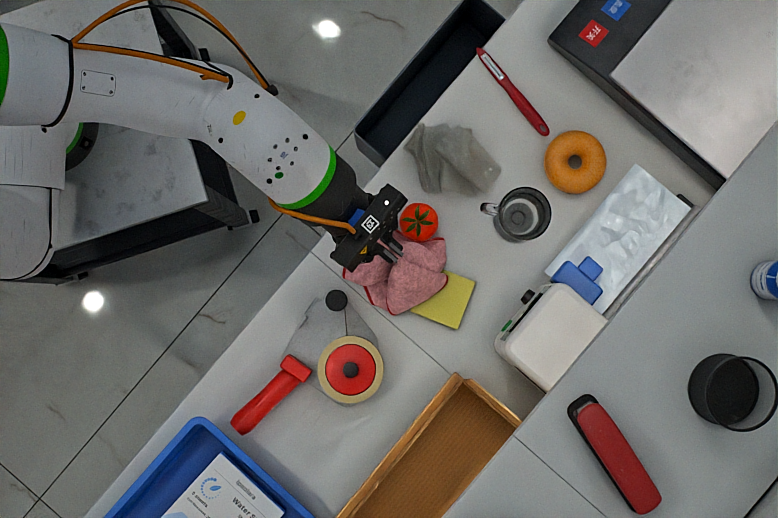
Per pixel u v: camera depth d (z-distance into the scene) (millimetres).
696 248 1684
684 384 1681
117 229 2281
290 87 3053
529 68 2191
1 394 3038
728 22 2082
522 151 2188
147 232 2826
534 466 1679
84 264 2840
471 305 2183
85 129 2236
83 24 2287
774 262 1612
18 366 3040
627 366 1681
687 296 1683
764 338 1682
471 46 2474
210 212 2481
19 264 1988
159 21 2536
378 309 2183
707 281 1684
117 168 2282
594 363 1681
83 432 3037
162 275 3044
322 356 2129
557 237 2185
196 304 3043
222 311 3042
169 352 3040
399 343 2181
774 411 1582
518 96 2179
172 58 1829
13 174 2029
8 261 1952
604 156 2152
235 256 3045
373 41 3055
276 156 1823
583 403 1672
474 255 2184
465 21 2471
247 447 2178
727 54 2081
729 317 1683
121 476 2177
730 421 1677
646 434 1680
